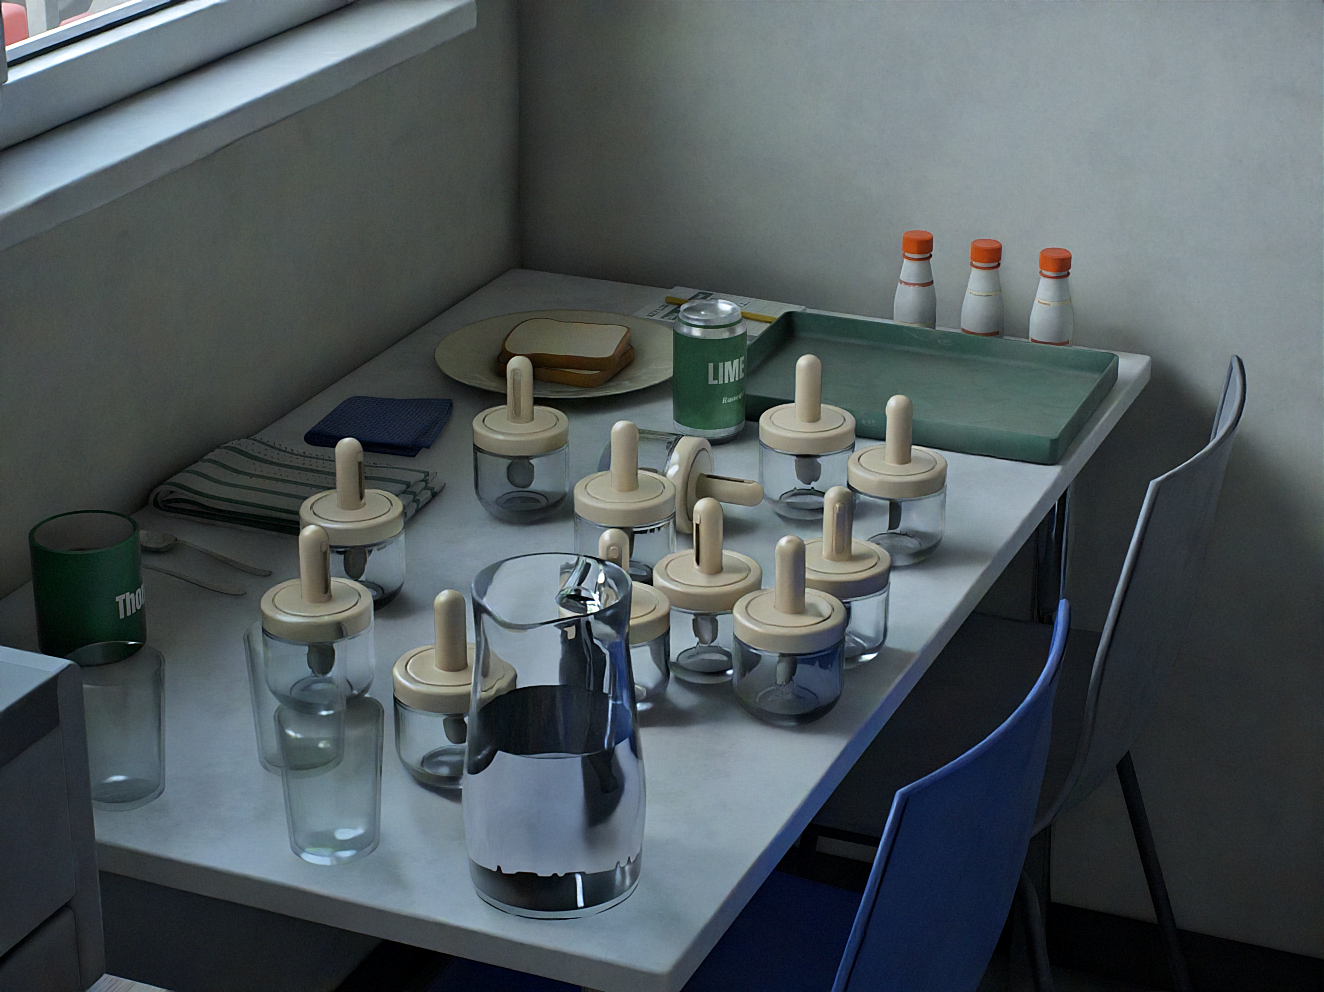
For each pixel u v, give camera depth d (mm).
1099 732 2333
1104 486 2859
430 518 2374
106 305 2304
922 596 2231
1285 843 2921
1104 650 2281
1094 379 2681
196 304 2433
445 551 2310
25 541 2249
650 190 2945
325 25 2535
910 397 2634
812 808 1941
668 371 2665
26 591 2234
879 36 2783
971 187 2801
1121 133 2720
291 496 2358
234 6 2421
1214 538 2831
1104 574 2894
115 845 1865
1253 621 2847
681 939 1756
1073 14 2697
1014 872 2053
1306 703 2856
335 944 2876
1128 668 2333
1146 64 2686
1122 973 3049
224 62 2407
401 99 2725
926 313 2778
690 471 2308
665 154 2923
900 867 1806
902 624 2183
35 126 2179
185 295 2415
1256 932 2972
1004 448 2494
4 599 2220
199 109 2263
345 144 2635
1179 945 2813
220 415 2500
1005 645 2759
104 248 2288
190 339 2433
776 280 2924
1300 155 2658
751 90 2859
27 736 1582
